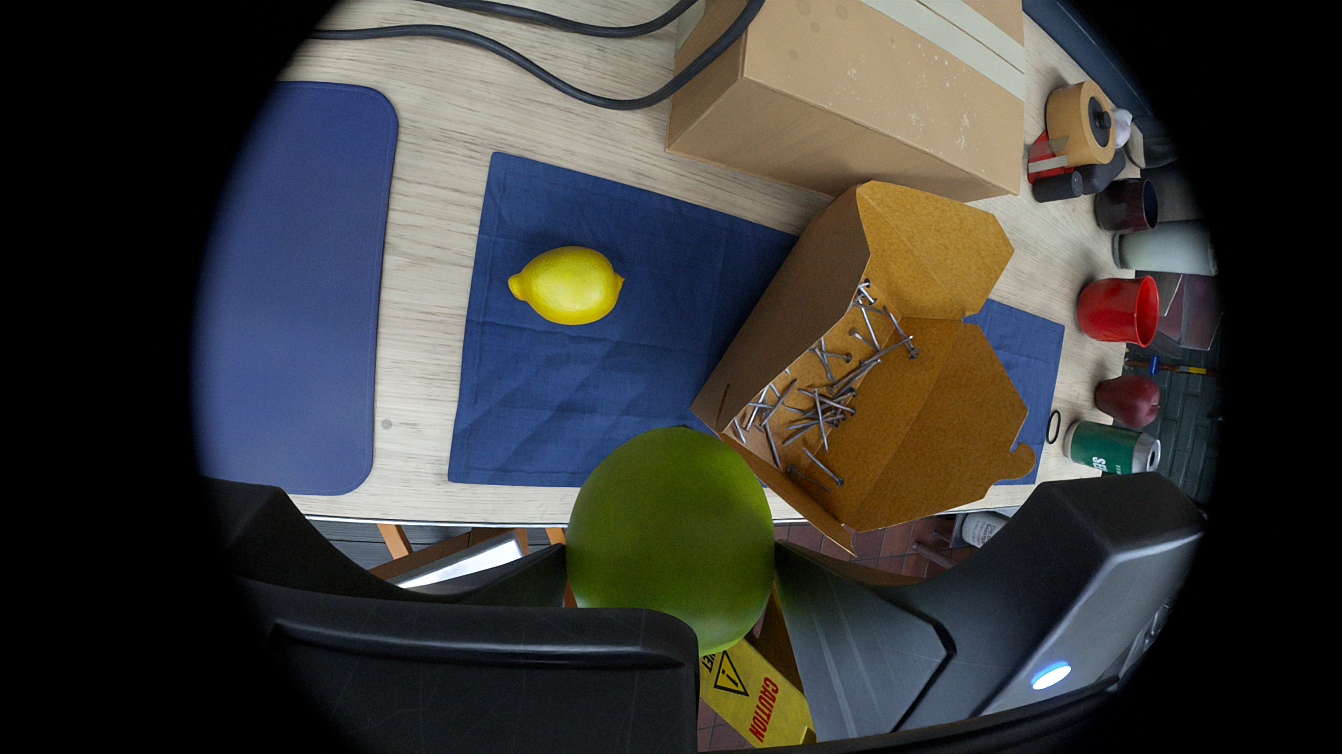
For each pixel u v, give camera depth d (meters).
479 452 0.314
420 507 0.302
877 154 0.302
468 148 0.288
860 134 0.276
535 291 0.278
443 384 0.300
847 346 0.431
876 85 0.259
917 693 0.063
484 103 0.287
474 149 0.289
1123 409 0.605
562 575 0.135
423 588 0.076
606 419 0.348
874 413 0.416
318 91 0.240
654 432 0.144
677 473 0.125
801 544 1.606
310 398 0.263
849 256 0.267
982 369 0.363
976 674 0.051
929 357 0.408
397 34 0.244
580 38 0.306
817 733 0.104
